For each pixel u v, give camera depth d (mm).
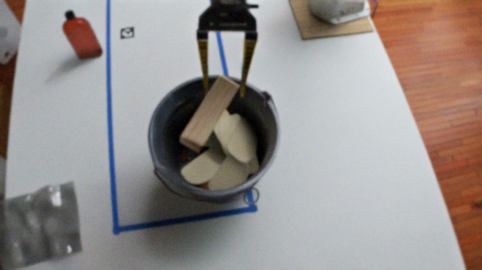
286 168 1095
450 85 2130
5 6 2002
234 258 993
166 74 1229
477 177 1891
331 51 1264
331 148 1119
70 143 1132
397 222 1025
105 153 1118
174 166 1034
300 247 1003
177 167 1075
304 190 1068
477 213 1811
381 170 1089
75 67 1248
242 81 727
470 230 1776
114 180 1083
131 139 1136
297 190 1068
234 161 976
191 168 1011
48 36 1309
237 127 992
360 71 1231
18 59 1270
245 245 1007
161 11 1343
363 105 1178
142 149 1122
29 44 1296
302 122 1155
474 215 1807
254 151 1016
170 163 984
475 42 2271
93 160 1109
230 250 1002
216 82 737
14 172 1093
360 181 1077
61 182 1081
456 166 1920
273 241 1011
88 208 1049
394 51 2228
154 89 1207
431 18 2346
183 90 952
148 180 1083
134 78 1225
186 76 1225
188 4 1355
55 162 1107
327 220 1032
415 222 1024
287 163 1101
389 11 2363
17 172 1093
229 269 981
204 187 971
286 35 1292
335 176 1084
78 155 1116
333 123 1153
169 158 990
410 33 2289
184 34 1297
